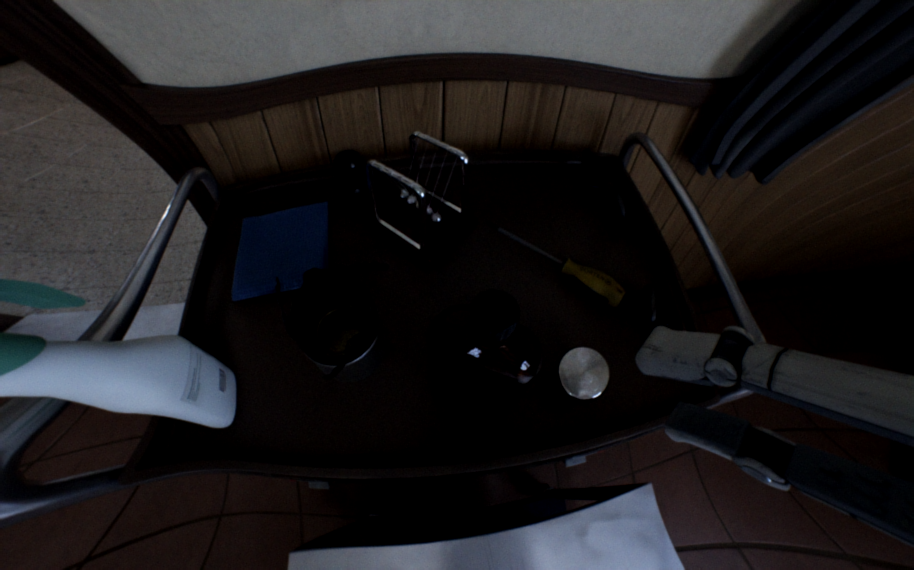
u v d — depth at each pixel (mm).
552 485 1070
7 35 408
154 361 255
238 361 417
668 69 505
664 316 448
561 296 488
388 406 405
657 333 119
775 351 77
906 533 82
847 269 1449
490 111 593
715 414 118
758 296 1497
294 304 372
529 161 627
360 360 376
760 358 78
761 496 1027
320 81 464
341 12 389
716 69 513
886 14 452
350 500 1016
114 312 325
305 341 403
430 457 376
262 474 587
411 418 399
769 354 77
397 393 414
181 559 891
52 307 220
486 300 237
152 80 429
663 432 1153
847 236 1143
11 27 397
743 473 1060
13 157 1819
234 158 567
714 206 874
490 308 233
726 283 384
